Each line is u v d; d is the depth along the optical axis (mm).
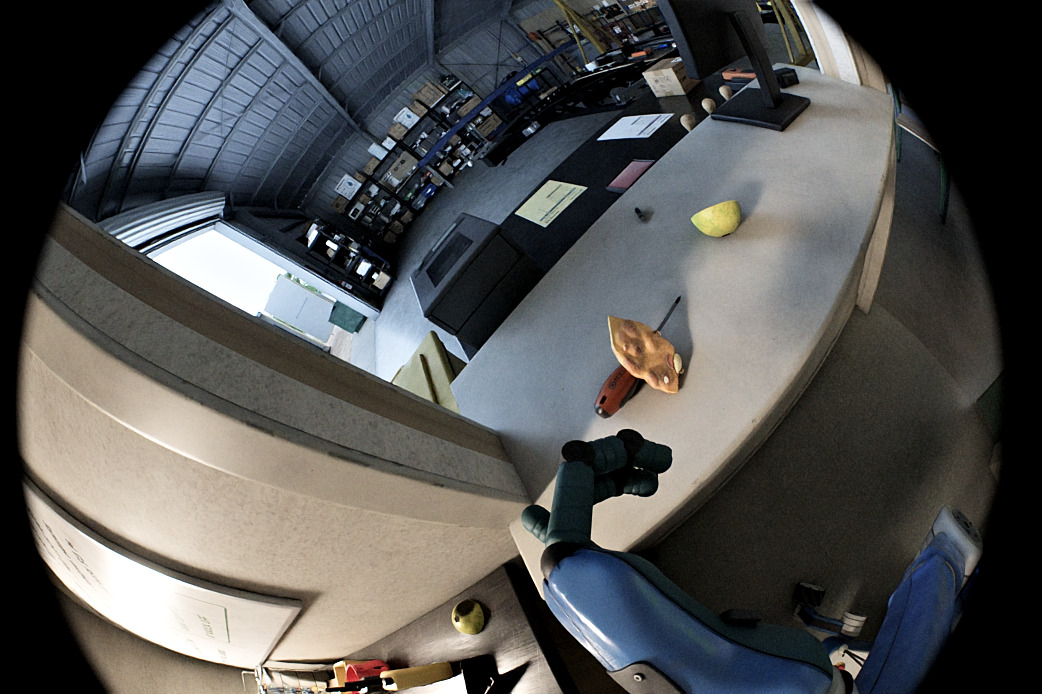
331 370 213
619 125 609
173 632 222
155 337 85
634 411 259
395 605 392
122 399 65
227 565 191
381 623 444
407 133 5322
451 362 792
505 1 3008
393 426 225
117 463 79
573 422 300
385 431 213
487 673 338
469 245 443
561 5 1756
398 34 2657
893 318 482
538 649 313
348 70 2769
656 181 335
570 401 311
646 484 138
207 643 294
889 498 404
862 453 546
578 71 4499
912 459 351
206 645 303
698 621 60
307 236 4426
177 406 92
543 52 4865
